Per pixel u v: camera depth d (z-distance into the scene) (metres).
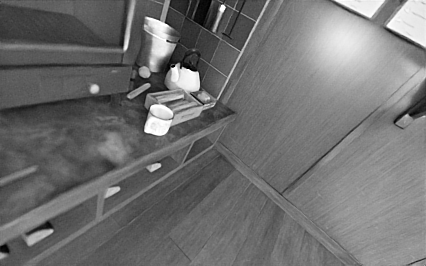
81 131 0.559
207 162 1.152
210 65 1.089
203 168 1.100
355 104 0.781
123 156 0.556
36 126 0.508
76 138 0.534
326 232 1.026
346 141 0.838
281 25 0.843
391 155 0.763
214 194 0.991
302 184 1.021
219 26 0.984
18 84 0.396
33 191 0.394
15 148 0.442
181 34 1.128
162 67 1.070
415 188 0.749
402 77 0.674
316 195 0.996
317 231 1.042
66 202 0.414
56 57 0.406
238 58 0.986
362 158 0.826
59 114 0.570
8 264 0.475
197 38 1.078
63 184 0.430
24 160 0.431
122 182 0.780
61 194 0.402
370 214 0.875
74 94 0.509
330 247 1.027
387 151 0.767
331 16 0.735
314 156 0.941
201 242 0.775
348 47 0.736
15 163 0.418
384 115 0.738
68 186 0.431
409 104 0.685
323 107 0.852
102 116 0.640
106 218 0.693
